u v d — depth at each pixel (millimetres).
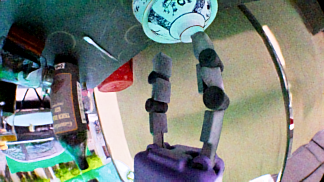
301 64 234
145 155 66
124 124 1198
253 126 525
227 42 611
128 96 1145
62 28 88
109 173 1265
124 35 170
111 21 126
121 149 1257
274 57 414
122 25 144
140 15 124
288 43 301
